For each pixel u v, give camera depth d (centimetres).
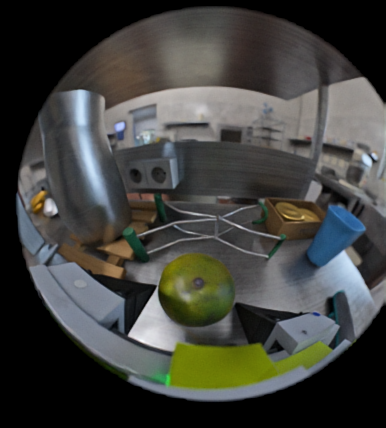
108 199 11.4
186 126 210.3
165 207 27.0
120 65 8.0
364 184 60.1
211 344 5.9
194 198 56.2
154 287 7.6
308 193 76.8
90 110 5.7
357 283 6.8
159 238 18.3
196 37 6.2
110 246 12.4
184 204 28.7
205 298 6.4
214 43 8.0
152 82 20.6
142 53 7.3
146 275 12.1
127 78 14.1
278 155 22.5
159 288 7.4
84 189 8.0
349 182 64.1
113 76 10.5
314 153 20.9
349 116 60.0
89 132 6.9
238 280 12.7
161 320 7.5
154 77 18.1
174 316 5.8
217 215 15.6
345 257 12.4
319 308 7.0
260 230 21.4
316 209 21.7
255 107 181.2
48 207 16.7
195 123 202.7
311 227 16.8
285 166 23.8
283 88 20.9
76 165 6.5
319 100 13.4
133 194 216.3
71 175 6.2
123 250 12.5
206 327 7.5
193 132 218.1
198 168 25.1
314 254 13.1
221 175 25.9
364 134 47.2
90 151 7.8
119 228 14.1
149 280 11.6
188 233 18.9
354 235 7.0
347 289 7.1
